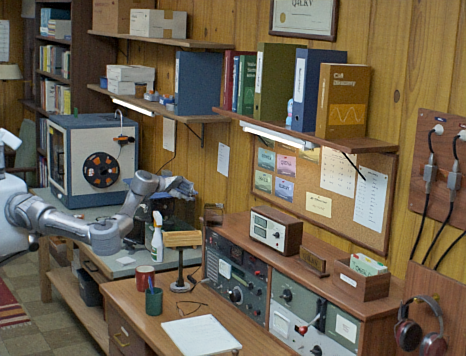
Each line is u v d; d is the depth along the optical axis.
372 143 2.128
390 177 2.170
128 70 3.492
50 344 3.510
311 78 2.201
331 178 2.424
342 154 2.360
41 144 4.821
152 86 3.605
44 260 3.941
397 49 2.105
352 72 2.134
